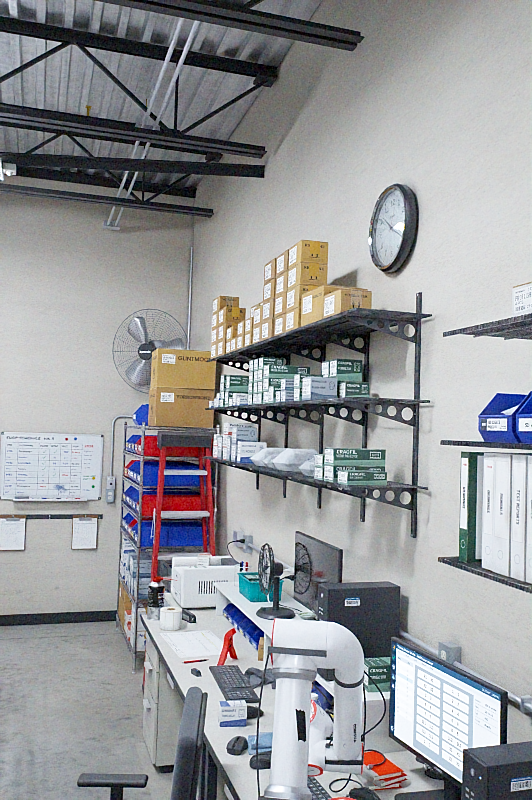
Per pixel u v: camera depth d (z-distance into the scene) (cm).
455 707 211.5
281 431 438.4
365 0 347.7
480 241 246.8
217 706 293.8
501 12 241.1
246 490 504.9
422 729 225.3
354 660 187.9
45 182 687.7
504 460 179.2
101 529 692.1
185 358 571.6
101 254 700.7
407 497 287.1
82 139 612.1
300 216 423.0
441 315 268.8
